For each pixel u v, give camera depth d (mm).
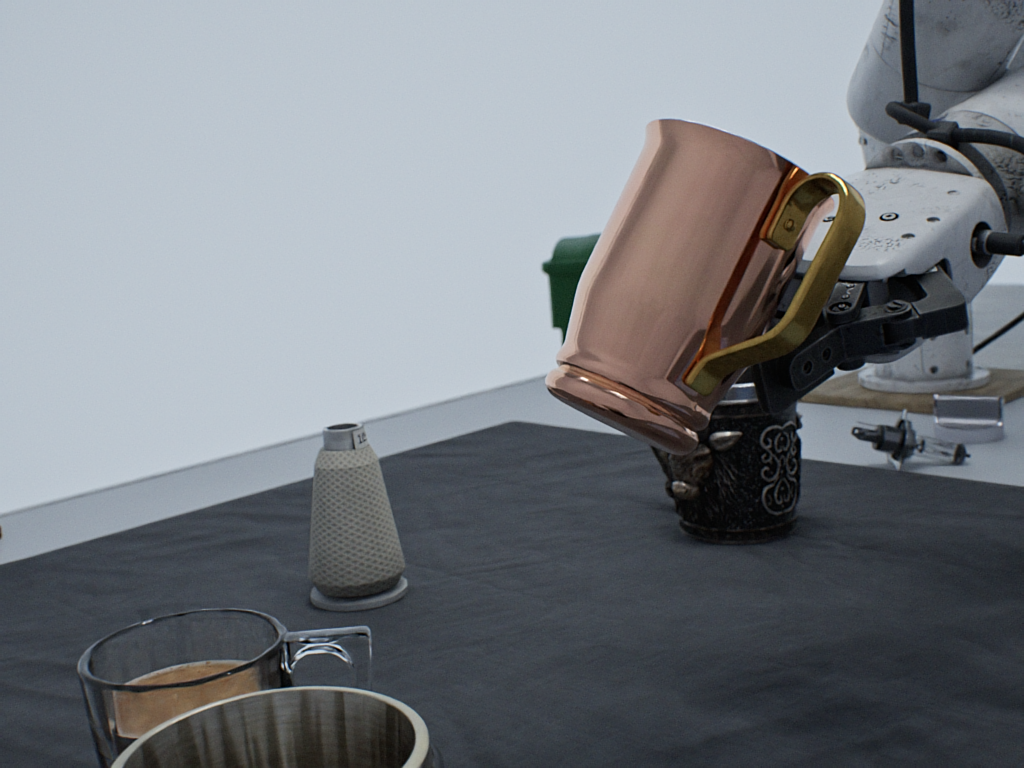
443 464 1113
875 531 825
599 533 871
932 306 496
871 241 530
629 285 477
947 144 576
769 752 538
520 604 744
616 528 879
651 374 474
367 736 388
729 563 786
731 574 765
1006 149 578
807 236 492
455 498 995
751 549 809
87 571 881
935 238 526
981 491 896
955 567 745
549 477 1037
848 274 520
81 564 899
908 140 587
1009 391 1178
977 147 574
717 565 784
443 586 787
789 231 475
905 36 611
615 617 710
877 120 685
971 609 678
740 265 473
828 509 883
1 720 638
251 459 1202
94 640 741
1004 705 563
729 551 809
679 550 820
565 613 723
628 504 937
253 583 824
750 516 815
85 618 782
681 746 550
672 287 471
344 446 756
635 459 1074
